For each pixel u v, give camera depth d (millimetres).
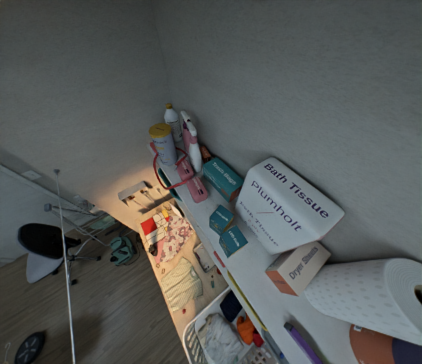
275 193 337
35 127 642
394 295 232
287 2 254
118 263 1772
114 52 634
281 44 291
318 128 308
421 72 182
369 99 229
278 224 369
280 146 409
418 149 212
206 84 555
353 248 373
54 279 1813
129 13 585
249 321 877
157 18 619
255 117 434
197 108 703
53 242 1462
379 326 262
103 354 1428
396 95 206
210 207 627
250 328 853
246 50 358
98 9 535
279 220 358
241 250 520
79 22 529
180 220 1356
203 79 556
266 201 371
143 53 694
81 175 907
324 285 366
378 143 244
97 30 566
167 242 1234
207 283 1060
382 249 317
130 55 671
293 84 308
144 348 1451
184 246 1219
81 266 1898
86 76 631
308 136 333
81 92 656
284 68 307
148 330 1529
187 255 1176
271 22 288
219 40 410
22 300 1689
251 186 402
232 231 449
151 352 1434
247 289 451
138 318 1587
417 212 244
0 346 1466
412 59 183
